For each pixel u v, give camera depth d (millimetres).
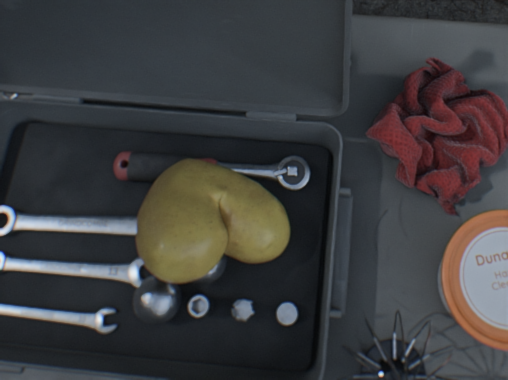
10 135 608
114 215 571
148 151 598
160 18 491
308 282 548
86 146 599
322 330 510
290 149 600
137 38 514
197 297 515
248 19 484
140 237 468
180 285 545
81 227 558
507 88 662
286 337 528
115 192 580
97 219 562
